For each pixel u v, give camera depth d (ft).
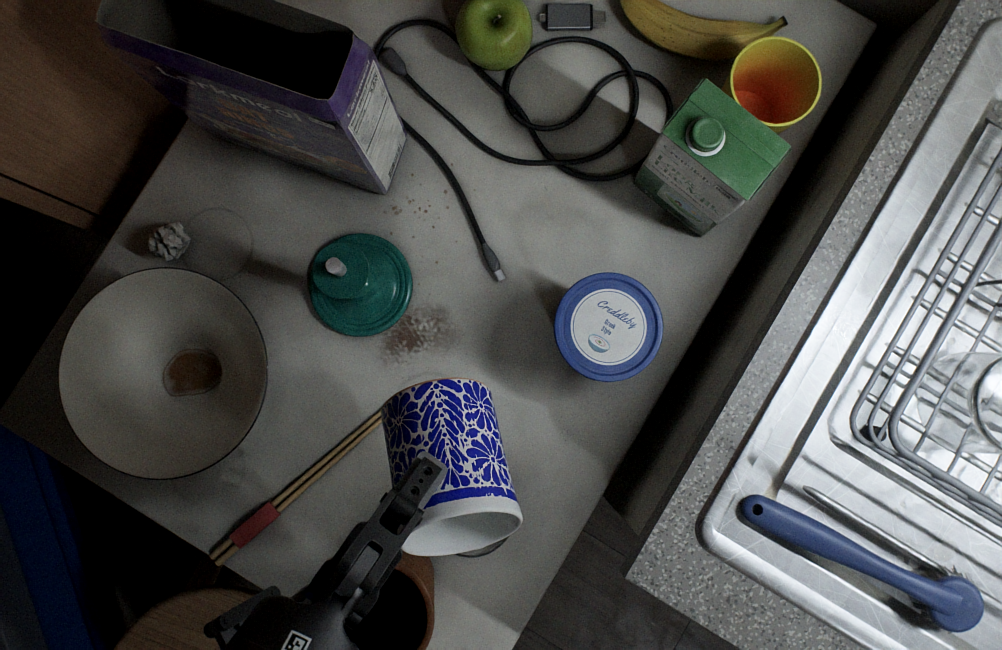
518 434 3.118
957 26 2.661
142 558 5.464
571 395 3.129
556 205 3.181
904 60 2.939
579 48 3.225
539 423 3.122
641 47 3.226
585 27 3.202
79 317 2.868
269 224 3.173
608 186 3.187
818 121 3.208
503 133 3.200
